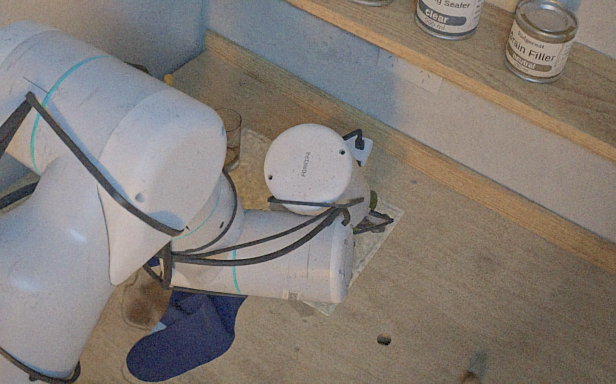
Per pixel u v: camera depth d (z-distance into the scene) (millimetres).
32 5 1066
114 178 420
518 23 836
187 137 435
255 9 1325
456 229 1098
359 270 1030
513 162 1080
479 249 1064
